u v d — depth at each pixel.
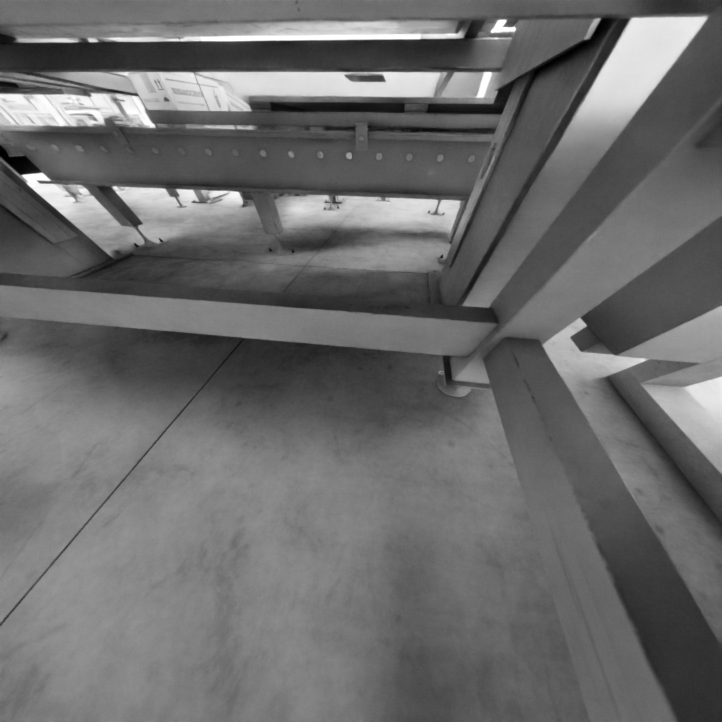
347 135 0.754
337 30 0.592
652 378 0.519
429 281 0.991
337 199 2.167
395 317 0.343
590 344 0.452
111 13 0.167
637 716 0.129
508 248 0.458
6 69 0.646
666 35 0.235
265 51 0.564
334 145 0.821
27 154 0.963
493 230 0.487
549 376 0.279
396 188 0.919
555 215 0.395
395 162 0.844
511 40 0.512
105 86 0.973
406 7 0.152
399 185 0.909
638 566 0.156
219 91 1.049
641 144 0.164
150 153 0.908
